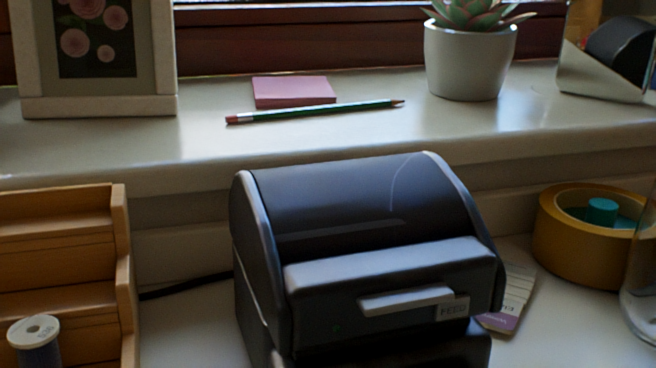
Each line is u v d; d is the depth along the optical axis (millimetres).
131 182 444
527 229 584
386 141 503
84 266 402
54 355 354
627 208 546
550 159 579
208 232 488
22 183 424
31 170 433
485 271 330
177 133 508
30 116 524
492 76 593
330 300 304
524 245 566
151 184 449
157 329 443
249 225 347
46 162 446
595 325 460
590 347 437
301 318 303
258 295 344
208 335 439
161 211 487
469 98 603
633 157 608
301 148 484
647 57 587
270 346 344
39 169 435
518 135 531
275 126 529
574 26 618
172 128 518
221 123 533
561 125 550
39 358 347
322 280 305
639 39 586
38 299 389
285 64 690
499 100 617
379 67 726
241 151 475
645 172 614
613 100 618
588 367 418
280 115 545
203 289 490
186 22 647
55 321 356
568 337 446
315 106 560
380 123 543
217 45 660
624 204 548
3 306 381
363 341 339
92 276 407
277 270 311
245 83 651
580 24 614
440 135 519
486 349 355
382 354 338
